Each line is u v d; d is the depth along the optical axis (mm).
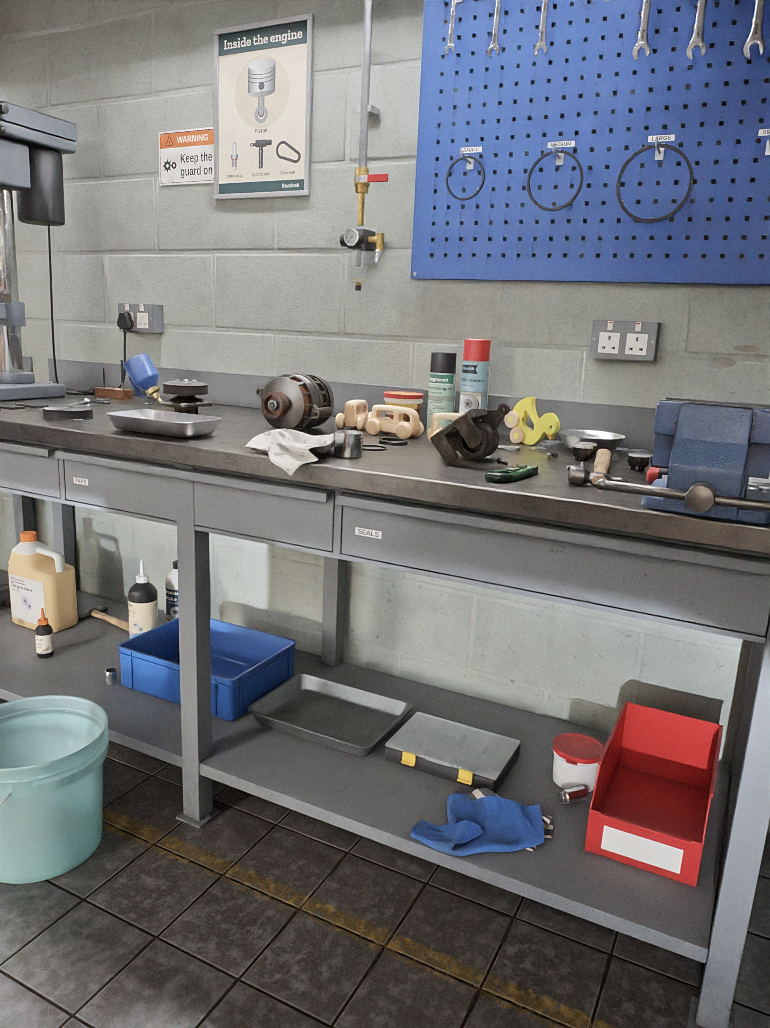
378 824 1539
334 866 1643
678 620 1173
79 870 1590
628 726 1761
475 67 1763
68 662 2194
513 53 1719
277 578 2362
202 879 1583
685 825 1575
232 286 2228
